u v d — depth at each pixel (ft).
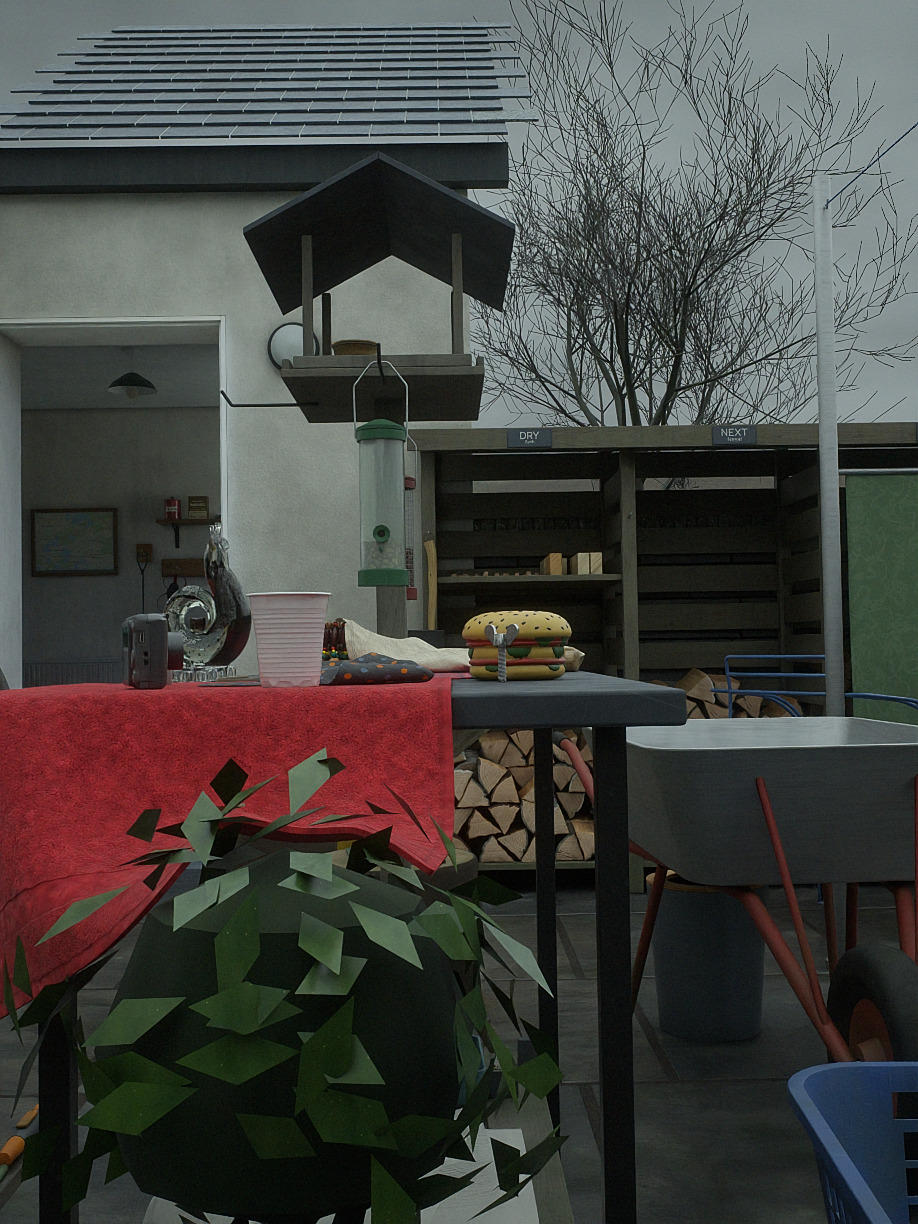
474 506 15.680
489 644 4.273
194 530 28.193
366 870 2.668
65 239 15.831
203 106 16.748
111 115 16.442
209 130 15.667
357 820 2.741
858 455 15.766
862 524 13.660
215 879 2.180
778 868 6.923
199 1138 2.098
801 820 6.853
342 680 3.615
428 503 13.765
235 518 15.741
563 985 10.011
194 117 16.255
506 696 3.262
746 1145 6.771
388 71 18.619
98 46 20.291
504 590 15.650
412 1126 2.089
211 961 2.171
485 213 6.621
